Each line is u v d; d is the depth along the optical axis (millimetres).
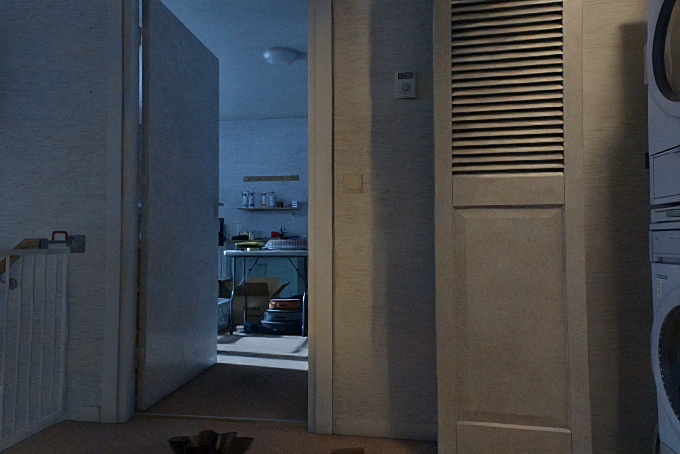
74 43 2244
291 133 6424
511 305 1661
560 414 1626
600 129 1805
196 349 2811
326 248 2006
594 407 1773
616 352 1768
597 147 1804
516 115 1680
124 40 2204
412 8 2003
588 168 1806
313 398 2006
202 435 771
